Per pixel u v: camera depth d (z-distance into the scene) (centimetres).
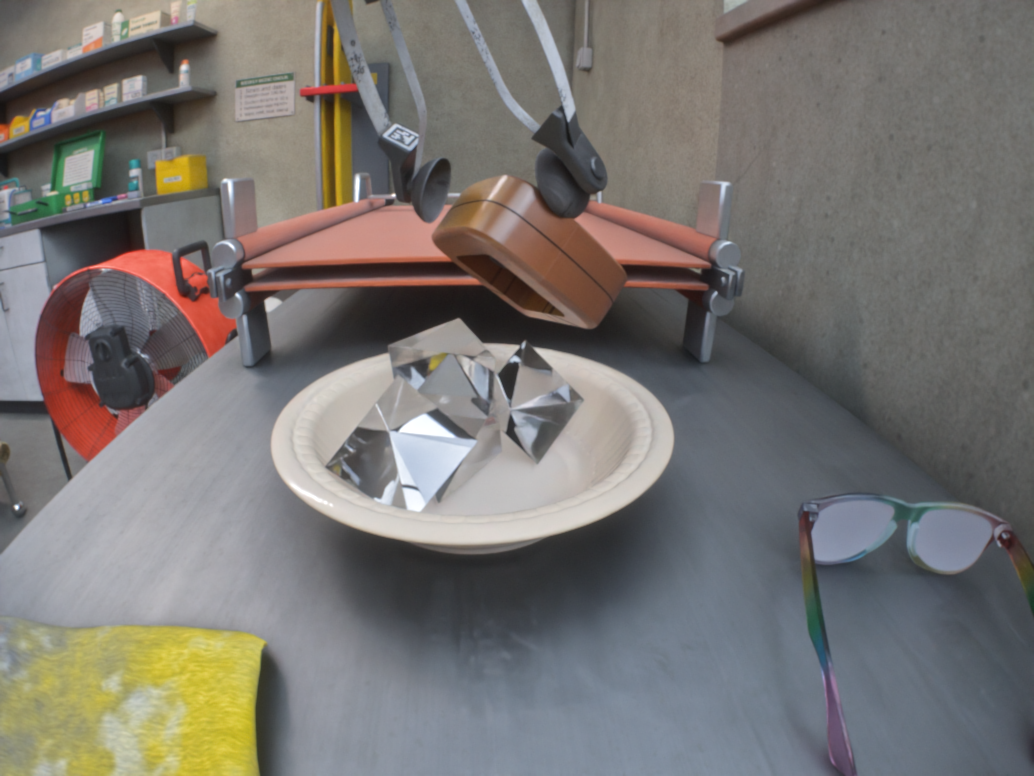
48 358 105.3
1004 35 22.2
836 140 47.5
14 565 19.6
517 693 18.5
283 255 48.6
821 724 16.0
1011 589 20.7
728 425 41.2
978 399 31.6
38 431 158.5
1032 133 22.7
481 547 24.3
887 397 43.1
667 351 58.1
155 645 16.2
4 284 141.1
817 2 44.4
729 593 23.7
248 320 48.4
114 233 188.4
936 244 35.4
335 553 25.7
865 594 22.7
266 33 175.2
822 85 48.0
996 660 16.6
